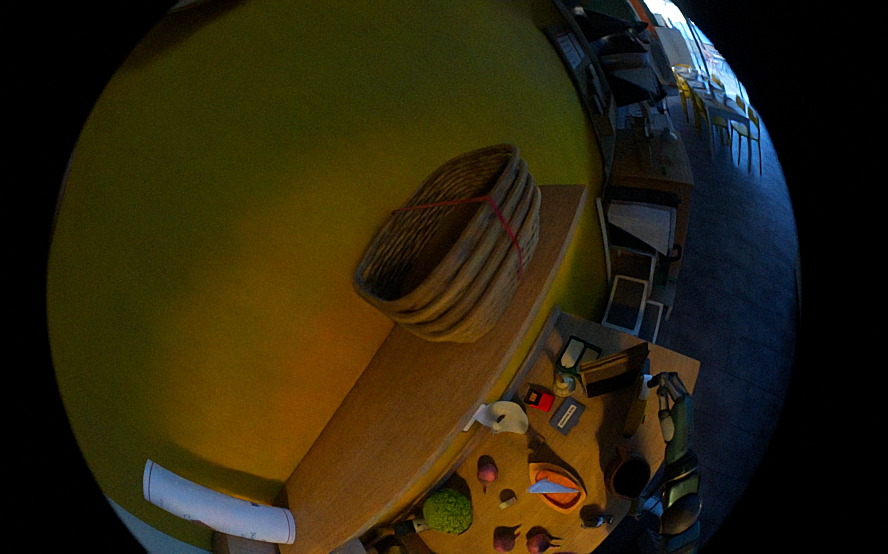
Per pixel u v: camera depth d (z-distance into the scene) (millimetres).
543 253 297
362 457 291
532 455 580
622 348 570
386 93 302
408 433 274
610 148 924
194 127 156
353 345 390
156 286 180
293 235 296
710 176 845
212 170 200
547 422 618
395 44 271
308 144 269
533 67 474
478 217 198
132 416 132
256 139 224
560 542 318
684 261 1017
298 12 149
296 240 300
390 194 362
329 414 392
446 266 191
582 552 246
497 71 407
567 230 287
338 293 355
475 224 197
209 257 230
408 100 327
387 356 391
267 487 331
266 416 319
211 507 156
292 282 311
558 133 603
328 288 344
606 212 1032
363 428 326
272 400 323
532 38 443
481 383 255
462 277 204
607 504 318
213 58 115
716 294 707
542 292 272
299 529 249
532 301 271
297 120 247
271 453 332
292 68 206
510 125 471
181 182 174
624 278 1058
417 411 287
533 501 473
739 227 535
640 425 400
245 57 151
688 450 110
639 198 672
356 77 266
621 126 1030
